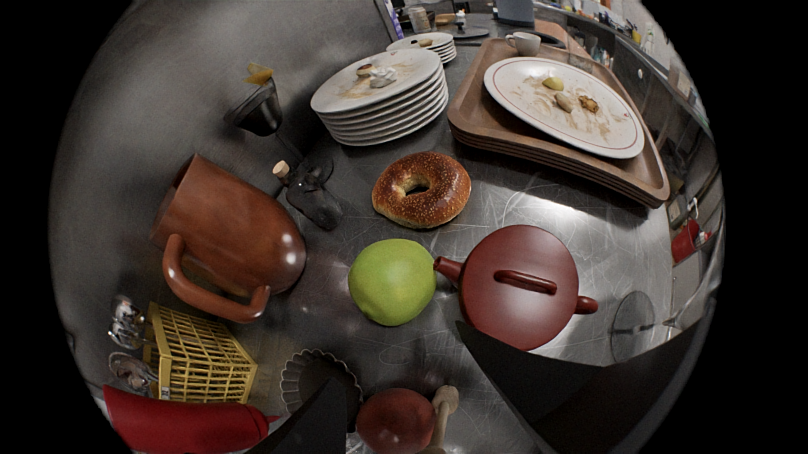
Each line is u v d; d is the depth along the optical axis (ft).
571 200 0.549
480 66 0.894
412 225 0.689
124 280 0.372
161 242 0.323
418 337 0.549
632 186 0.357
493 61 0.979
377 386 0.511
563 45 0.991
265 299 0.540
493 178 0.696
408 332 0.565
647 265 0.314
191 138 0.593
